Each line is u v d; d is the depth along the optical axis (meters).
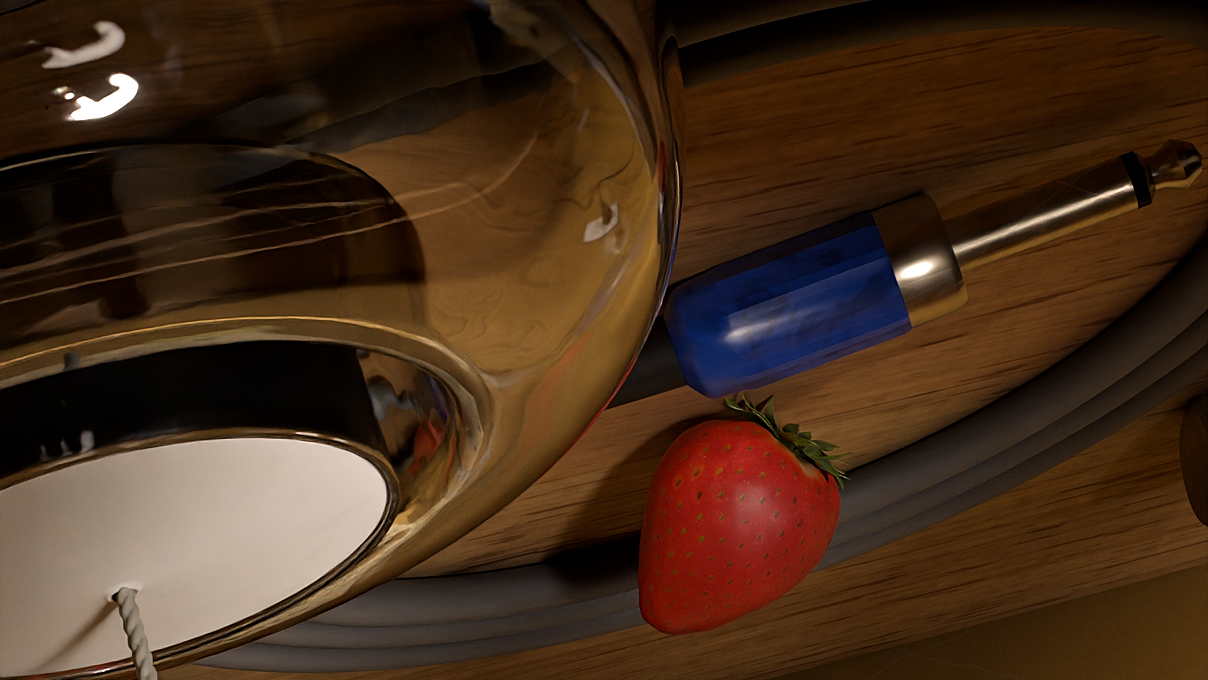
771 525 0.361
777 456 0.363
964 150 0.329
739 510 0.360
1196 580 0.518
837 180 0.326
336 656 0.399
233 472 0.185
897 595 0.470
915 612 0.481
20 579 0.188
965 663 0.505
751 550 0.361
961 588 0.477
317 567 0.205
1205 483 0.424
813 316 0.329
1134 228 0.364
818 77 0.302
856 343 0.333
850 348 0.334
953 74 0.311
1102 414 0.403
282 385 0.184
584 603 0.411
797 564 0.365
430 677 0.436
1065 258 0.366
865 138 0.318
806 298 0.329
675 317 0.332
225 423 0.180
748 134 0.309
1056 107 0.326
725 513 0.360
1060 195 0.331
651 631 0.448
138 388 0.179
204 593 0.200
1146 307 0.384
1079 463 0.439
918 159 0.327
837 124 0.313
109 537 0.186
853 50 0.299
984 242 0.331
